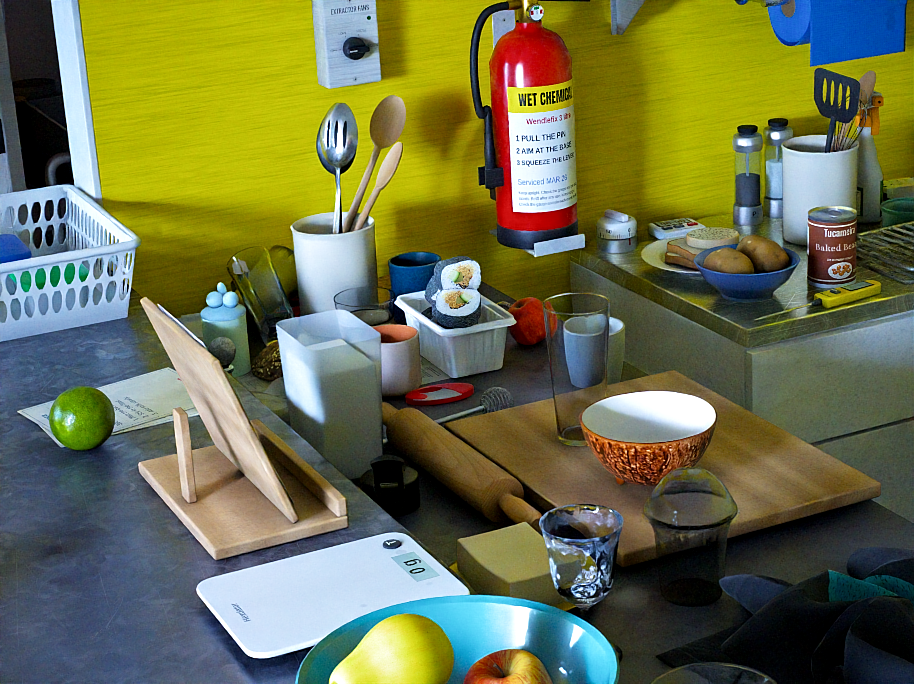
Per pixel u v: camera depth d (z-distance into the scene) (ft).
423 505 7.260
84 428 6.988
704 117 10.635
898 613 5.682
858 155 10.418
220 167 9.450
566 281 10.536
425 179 9.972
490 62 9.680
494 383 8.460
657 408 7.233
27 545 6.339
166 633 5.694
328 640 4.971
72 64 9.093
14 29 15.414
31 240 9.400
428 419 7.618
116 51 9.054
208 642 5.625
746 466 7.197
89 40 8.982
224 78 9.330
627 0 10.060
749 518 6.766
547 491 7.080
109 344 8.248
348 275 9.065
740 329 9.005
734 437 7.471
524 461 7.360
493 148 9.738
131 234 8.523
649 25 10.311
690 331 9.431
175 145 9.315
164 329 6.481
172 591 5.957
